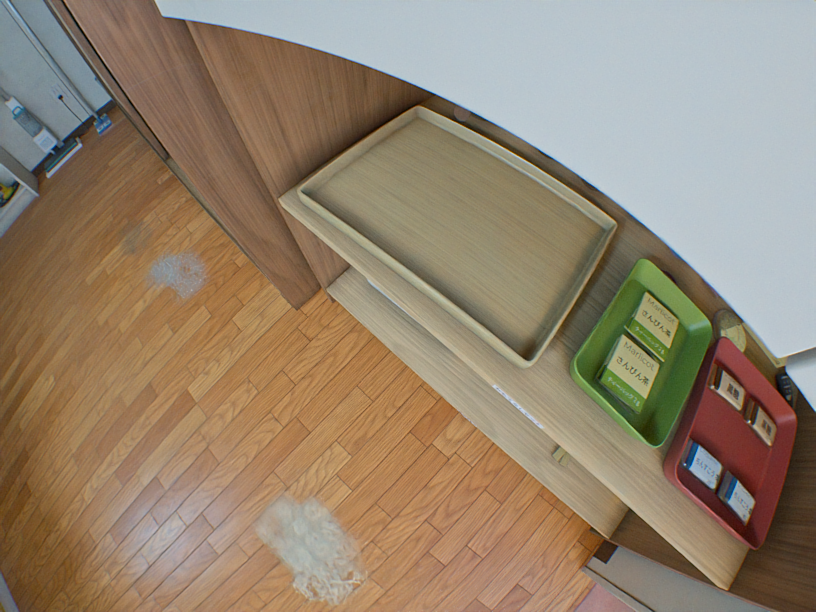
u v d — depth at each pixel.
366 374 0.735
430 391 0.720
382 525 0.619
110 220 0.937
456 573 0.578
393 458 0.670
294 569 0.578
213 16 0.123
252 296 0.807
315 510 0.628
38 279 0.860
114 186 1.006
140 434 0.675
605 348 0.336
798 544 0.175
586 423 0.311
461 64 0.073
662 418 0.292
